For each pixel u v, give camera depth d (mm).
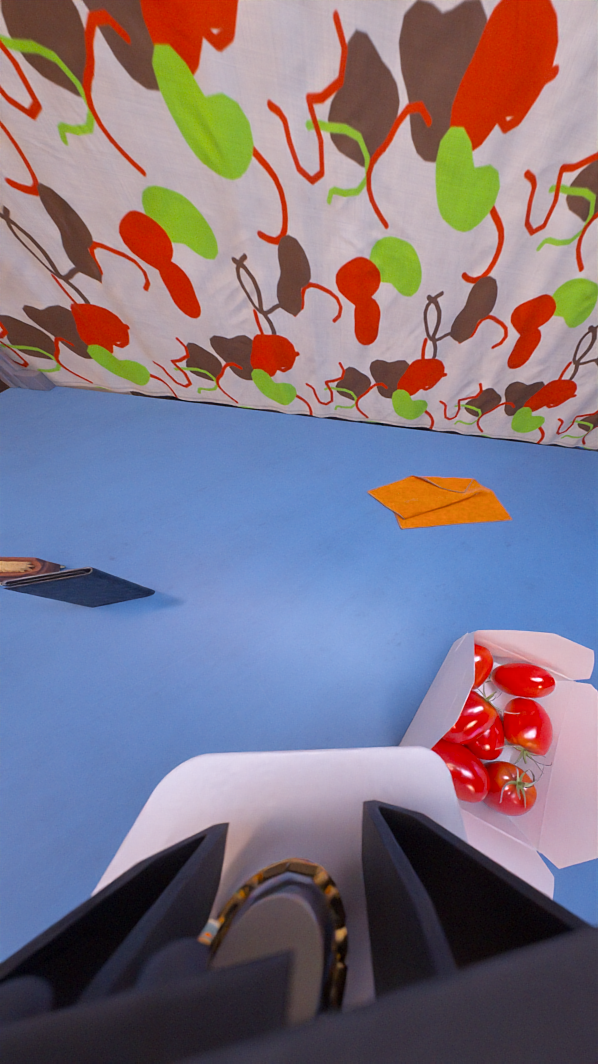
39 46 281
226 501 496
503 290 467
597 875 280
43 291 472
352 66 290
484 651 335
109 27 273
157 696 314
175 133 329
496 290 465
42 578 275
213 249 421
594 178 356
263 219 392
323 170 354
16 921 216
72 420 562
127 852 60
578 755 267
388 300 481
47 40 278
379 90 304
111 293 472
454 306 491
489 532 547
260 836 60
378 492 565
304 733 313
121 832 251
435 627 412
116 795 264
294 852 55
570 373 603
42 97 308
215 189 367
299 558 448
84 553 401
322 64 291
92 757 277
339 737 316
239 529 464
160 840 62
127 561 403
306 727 317
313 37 278
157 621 361
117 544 416
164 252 424
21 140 332
